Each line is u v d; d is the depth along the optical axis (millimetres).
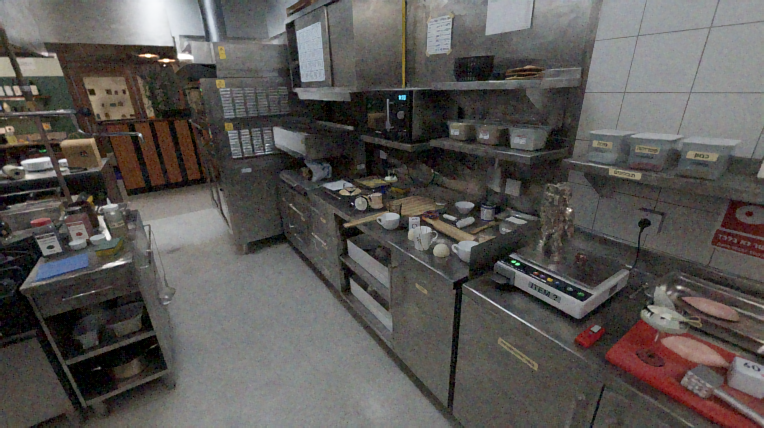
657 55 1180
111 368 1753
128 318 1801
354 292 2431
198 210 4825
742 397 798
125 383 1774
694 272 1208
